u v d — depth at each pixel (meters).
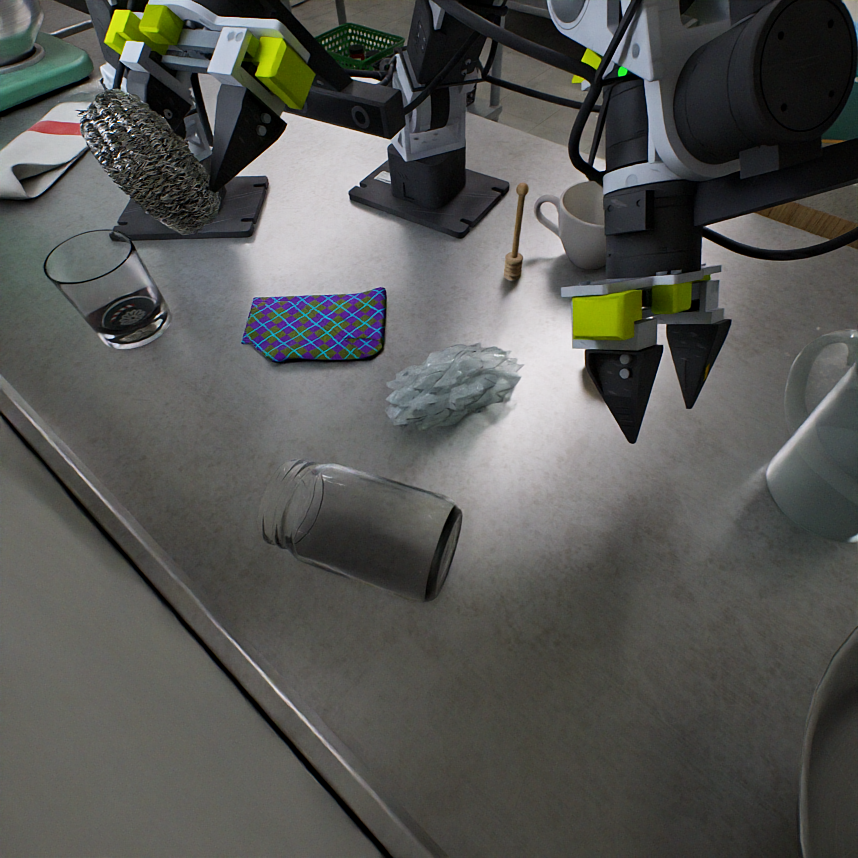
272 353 0.527
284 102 0.323
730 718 0.338
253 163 0.753
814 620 0.370
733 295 0.562
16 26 0.833
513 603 0.385
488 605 0.385
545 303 0.565
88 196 0.719
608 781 0.321
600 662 0.360
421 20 0.459
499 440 0.467
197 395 0.509
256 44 0.301
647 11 0.226
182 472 0.460
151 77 0.354
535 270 0.597
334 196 0.697
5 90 0.847
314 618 0.384
